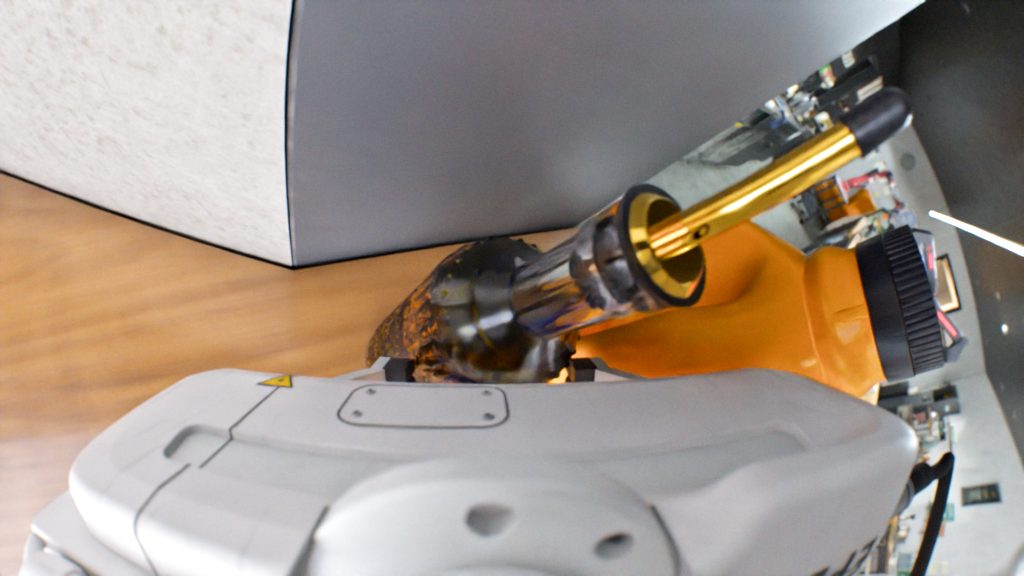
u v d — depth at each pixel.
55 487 0.110
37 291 0.141
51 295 0.149
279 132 0.127
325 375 0.250
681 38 0.141
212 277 0.227
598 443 0.071
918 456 2.659
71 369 0.147
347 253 0.284
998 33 0.563
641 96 0.187
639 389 0.096
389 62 0.115
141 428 0.056
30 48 0.059
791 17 0.131
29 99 0.082
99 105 0.099
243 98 0.109
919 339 0.083
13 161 0.124
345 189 0.189
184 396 0.075
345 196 0.197
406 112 0.146
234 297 0.232
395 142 0.165
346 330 0.268
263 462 0.060
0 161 0.121
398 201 0.227
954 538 1.310
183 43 0.083
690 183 2.633
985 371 2.753
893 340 0.092
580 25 0.123
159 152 0.136
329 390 0.092
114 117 0.109
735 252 0.171
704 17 0.128
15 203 0.136
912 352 0.086
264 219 0.197
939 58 1.381
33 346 0.130
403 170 0.192
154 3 0.065
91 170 0.146
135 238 0.200
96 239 0.181
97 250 0.180
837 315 0.110
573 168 0.264
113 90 0.094
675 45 0.146
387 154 0.172
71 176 0.151
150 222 0.213
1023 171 0.829
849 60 2.453
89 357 0.158
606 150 0.249
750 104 0.228
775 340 0.123
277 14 0.080
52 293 0.150
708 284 0.183
